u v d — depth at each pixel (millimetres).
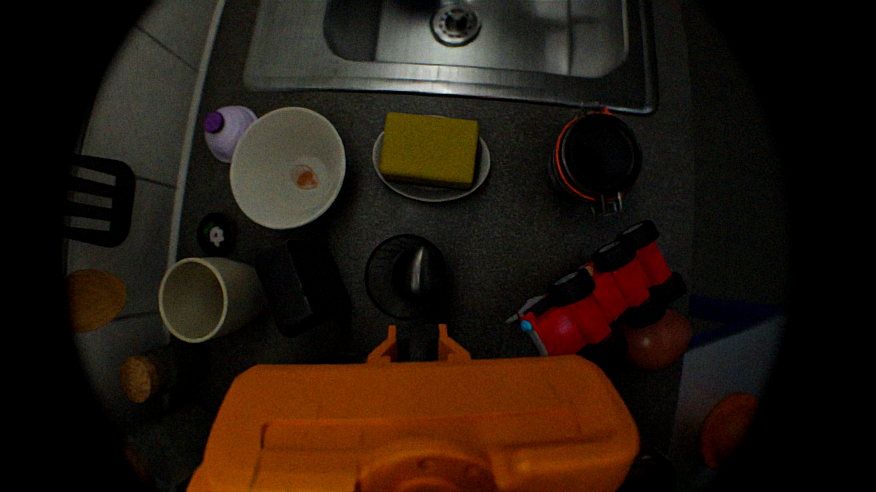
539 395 154
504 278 341
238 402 145
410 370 169
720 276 1179
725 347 408
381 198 353
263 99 368
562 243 339
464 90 349
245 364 355
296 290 254
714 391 406
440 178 295
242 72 372
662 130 337
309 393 153
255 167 323
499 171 347
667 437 321
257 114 368
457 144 294
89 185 217
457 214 347
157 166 332
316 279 285
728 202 1189
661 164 335
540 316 224
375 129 357
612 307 229
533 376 165
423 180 304
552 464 111
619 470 115
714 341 411
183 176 369
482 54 522
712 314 581
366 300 349
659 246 332
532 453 114
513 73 348
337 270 347
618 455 114
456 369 170
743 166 1190
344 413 143
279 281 254
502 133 348
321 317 263
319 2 368
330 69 362
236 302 277
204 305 321
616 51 364
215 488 108
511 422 143
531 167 345
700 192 1200
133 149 296
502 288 341
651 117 338
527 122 347
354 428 139
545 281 338
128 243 303
